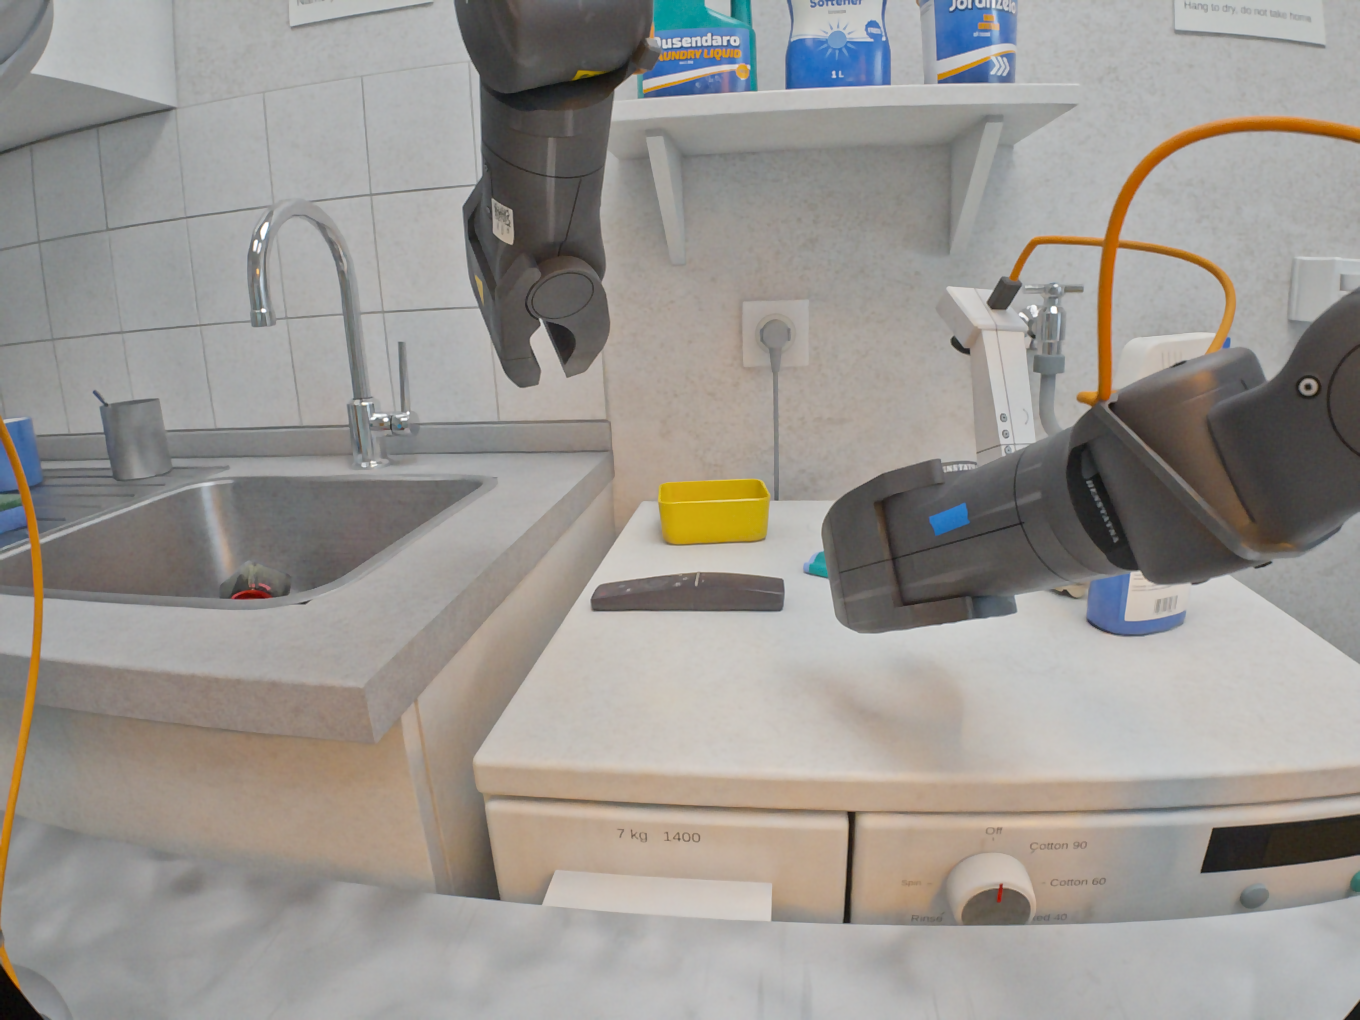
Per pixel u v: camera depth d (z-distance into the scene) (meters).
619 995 0.313
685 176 0.886
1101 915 0.392
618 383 0.959
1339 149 0.783
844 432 0.941
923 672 0.492
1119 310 0.866
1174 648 0.501
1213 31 0.769
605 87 0.333
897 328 0.902
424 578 0.535
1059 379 0.894
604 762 0.408
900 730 0.427
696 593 0.598
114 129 0.939
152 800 0.480
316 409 1.007
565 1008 0.307
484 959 0.333
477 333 0.955
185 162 0.941
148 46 0.862
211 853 0.485
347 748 0.443
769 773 0.395
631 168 0.891
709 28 0.717
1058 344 0.816
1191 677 0.461
